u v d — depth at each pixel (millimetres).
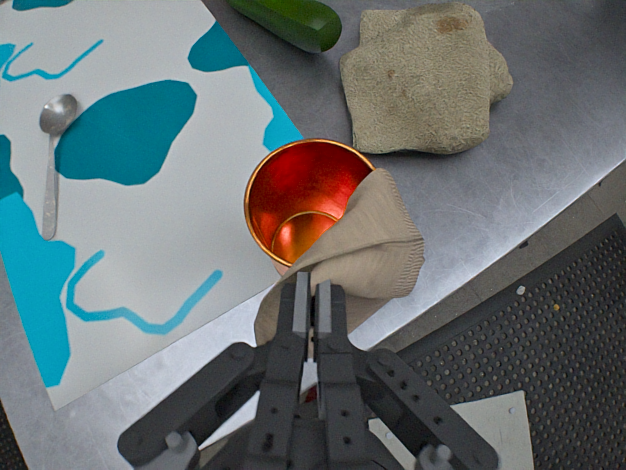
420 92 303
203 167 323
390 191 201
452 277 295
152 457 111
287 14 319
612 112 344
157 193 316
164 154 327
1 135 339
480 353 1049
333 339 143
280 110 339
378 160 325
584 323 1062
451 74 294
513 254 1134
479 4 386
